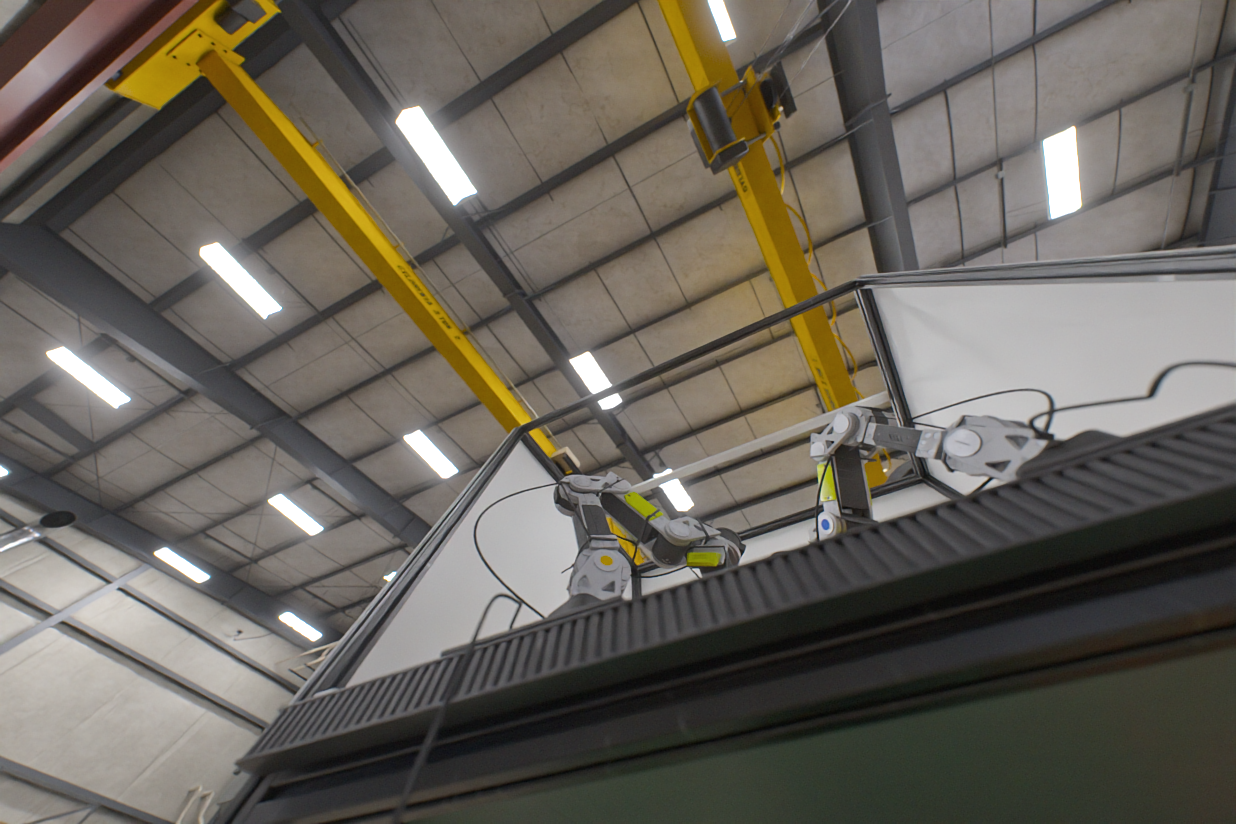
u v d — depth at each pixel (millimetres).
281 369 6940
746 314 6676
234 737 8560
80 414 7279
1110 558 193
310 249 5925
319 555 9623
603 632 253
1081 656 182
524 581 810
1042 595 196
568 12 4643
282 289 6200
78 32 3169
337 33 4524
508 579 768
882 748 297
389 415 7532
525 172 5482
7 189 4902
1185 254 397
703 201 5755
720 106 3500
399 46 4746
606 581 435
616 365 7117
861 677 194
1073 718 275
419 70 4870
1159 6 4776
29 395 7025
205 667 8725
